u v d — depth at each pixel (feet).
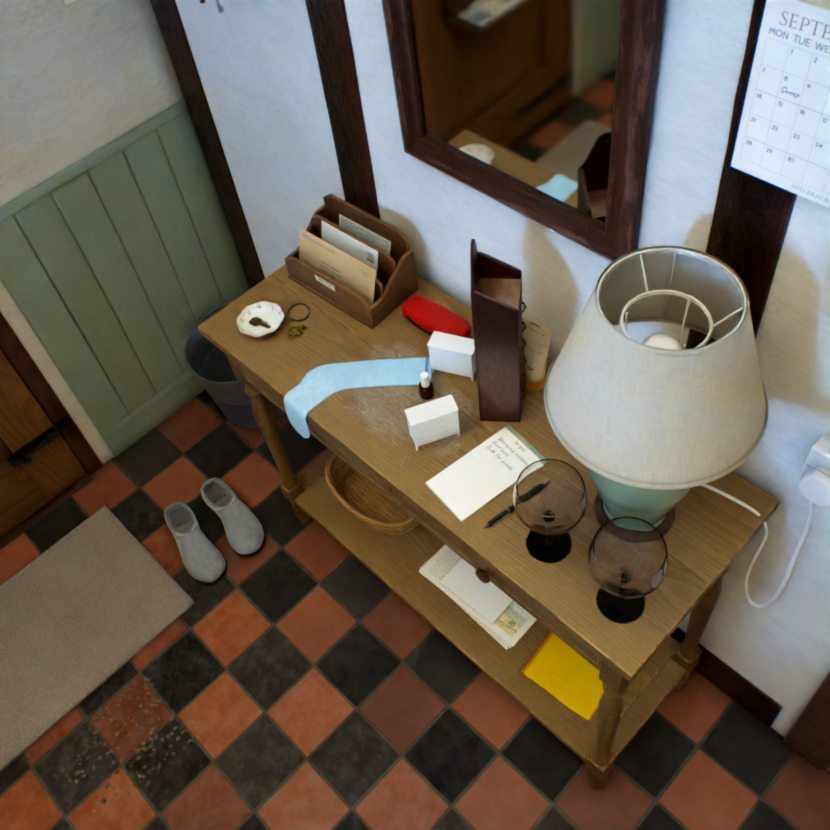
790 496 4.808
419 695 7.084
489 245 5.431
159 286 8.204
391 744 6.874
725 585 5.872
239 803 6.719
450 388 5.572
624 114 3.922
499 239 5.314
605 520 4.803
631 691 6.395
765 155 3.545
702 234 4.100
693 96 3.665
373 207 6.153
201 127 7.443
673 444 3.667
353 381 5.681
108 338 8.088
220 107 6.984
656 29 3.525
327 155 6.209
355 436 5.418
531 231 5.035
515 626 6.722
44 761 7.080
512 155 4.708
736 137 3.615
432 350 5.497
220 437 8.936
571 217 4.642
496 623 6.753
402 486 5.156
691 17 3.445
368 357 5.809
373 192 6.032
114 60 6.764
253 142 6.939
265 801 6.712
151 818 6.722
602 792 6.492
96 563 8.143
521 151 4.633
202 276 8.521
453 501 5.028
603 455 3.828
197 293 8.588
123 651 7.570
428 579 7.120
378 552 7.322
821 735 6.075
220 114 7.062
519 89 4.348
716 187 3.871
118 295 7.920
